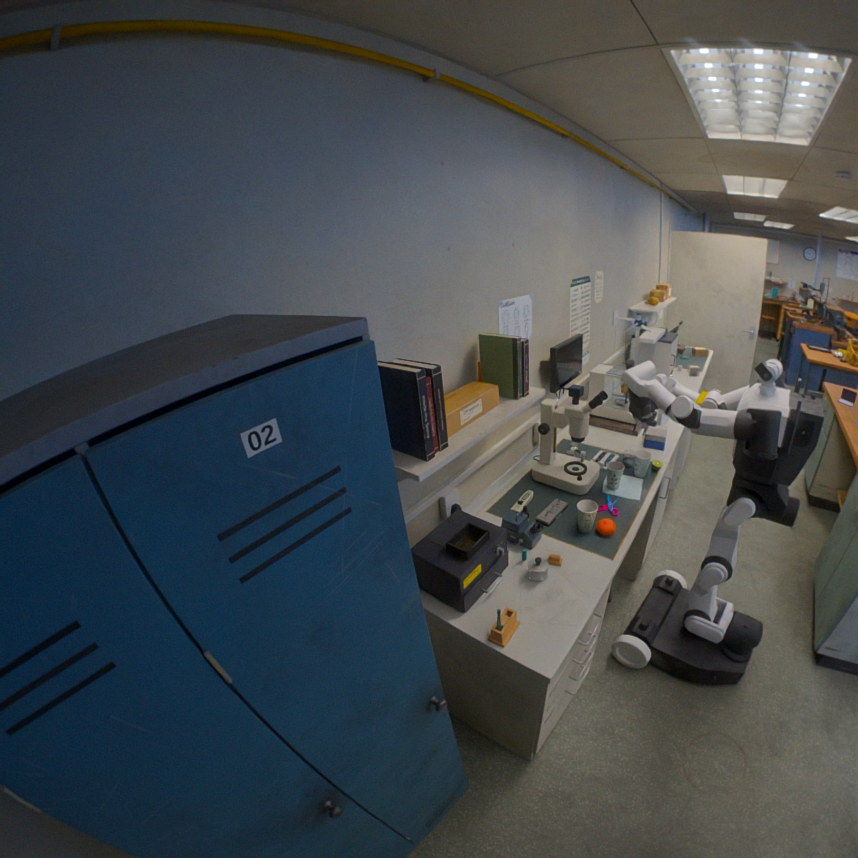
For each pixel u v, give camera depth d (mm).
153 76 402
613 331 2659
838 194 2098
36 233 353
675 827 958
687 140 1703
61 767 175
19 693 158
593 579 1228
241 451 343
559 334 1938
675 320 4177
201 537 321
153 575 283
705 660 1499
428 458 1004
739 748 1188
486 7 634
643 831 977
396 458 1031
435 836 1053
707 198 3910
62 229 390
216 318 676
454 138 1052
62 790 166
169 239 556
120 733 243
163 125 463
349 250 889
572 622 1084
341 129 761
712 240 3558
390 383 972
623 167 2209
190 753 314
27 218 330
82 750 201
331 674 498
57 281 410
